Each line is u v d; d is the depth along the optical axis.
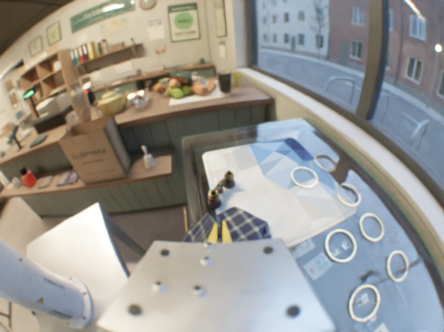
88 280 0.195
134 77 2.199
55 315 0.074
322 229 0.260
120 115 0.887
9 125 1.818
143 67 2.434
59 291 0.112
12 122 1.939
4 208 1.089
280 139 0.520
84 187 0.743
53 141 0.735
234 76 1.038
